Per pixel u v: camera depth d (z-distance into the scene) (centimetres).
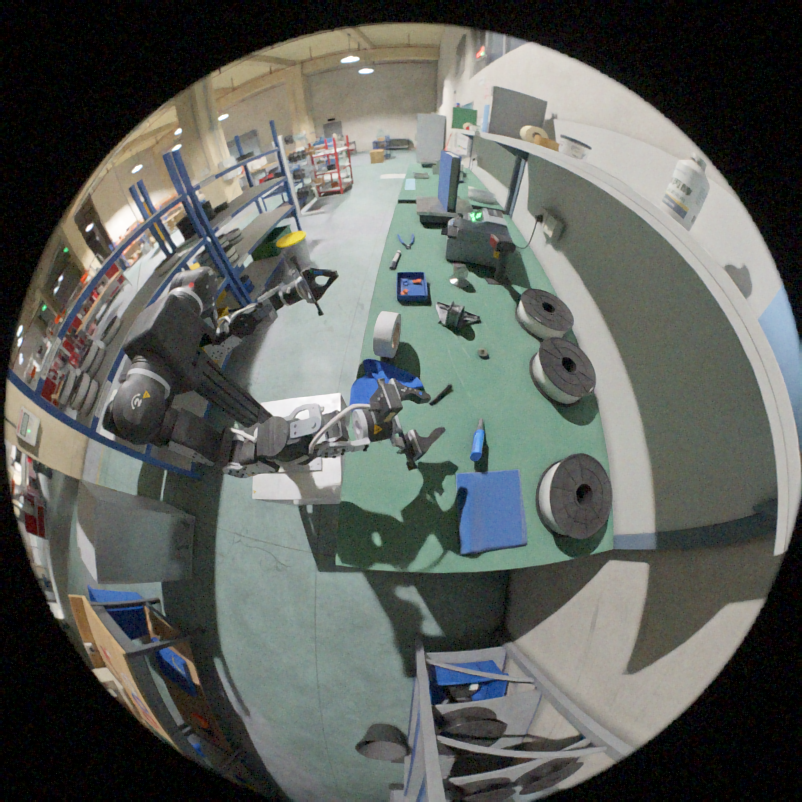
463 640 100.1
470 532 46.9
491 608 107.3
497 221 71.9
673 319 28.1
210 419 150.8
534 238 88.3
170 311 25.8
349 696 82.1
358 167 454.1
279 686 79.9
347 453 55.2
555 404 59.7
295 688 81.0
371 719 73.2
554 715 29.6
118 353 59.8
